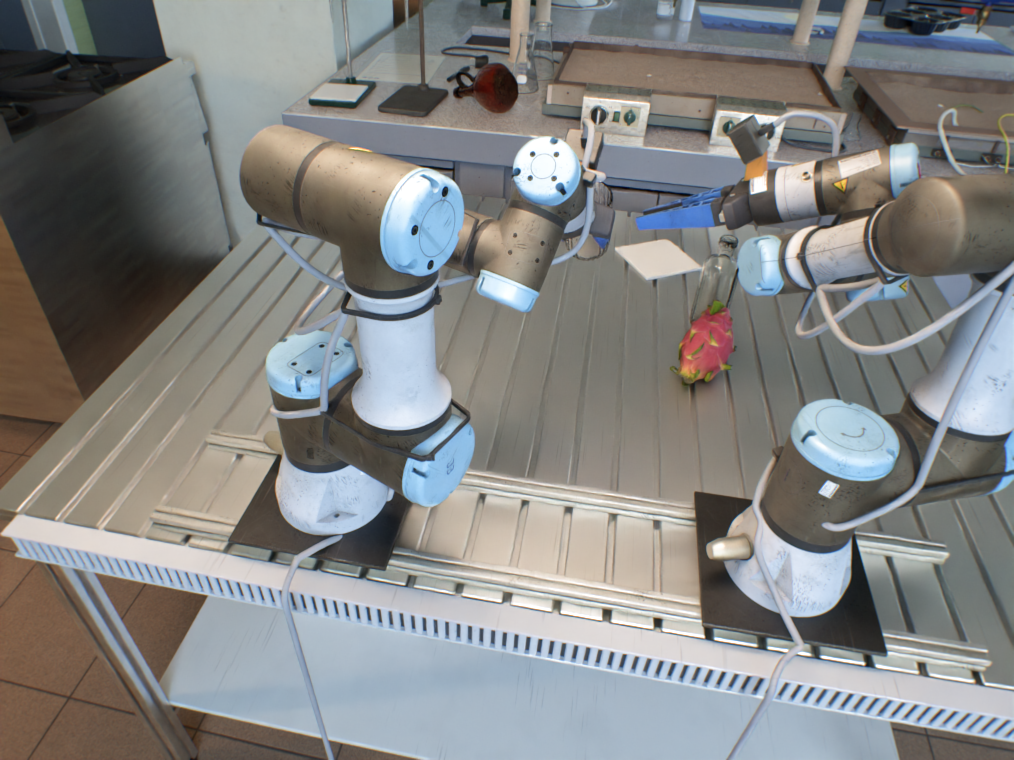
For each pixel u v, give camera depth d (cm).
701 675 69.5
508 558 77.4
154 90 195.0
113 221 184.7
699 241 137.9
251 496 83.4
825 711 122.5
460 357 106.0
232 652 128.5
